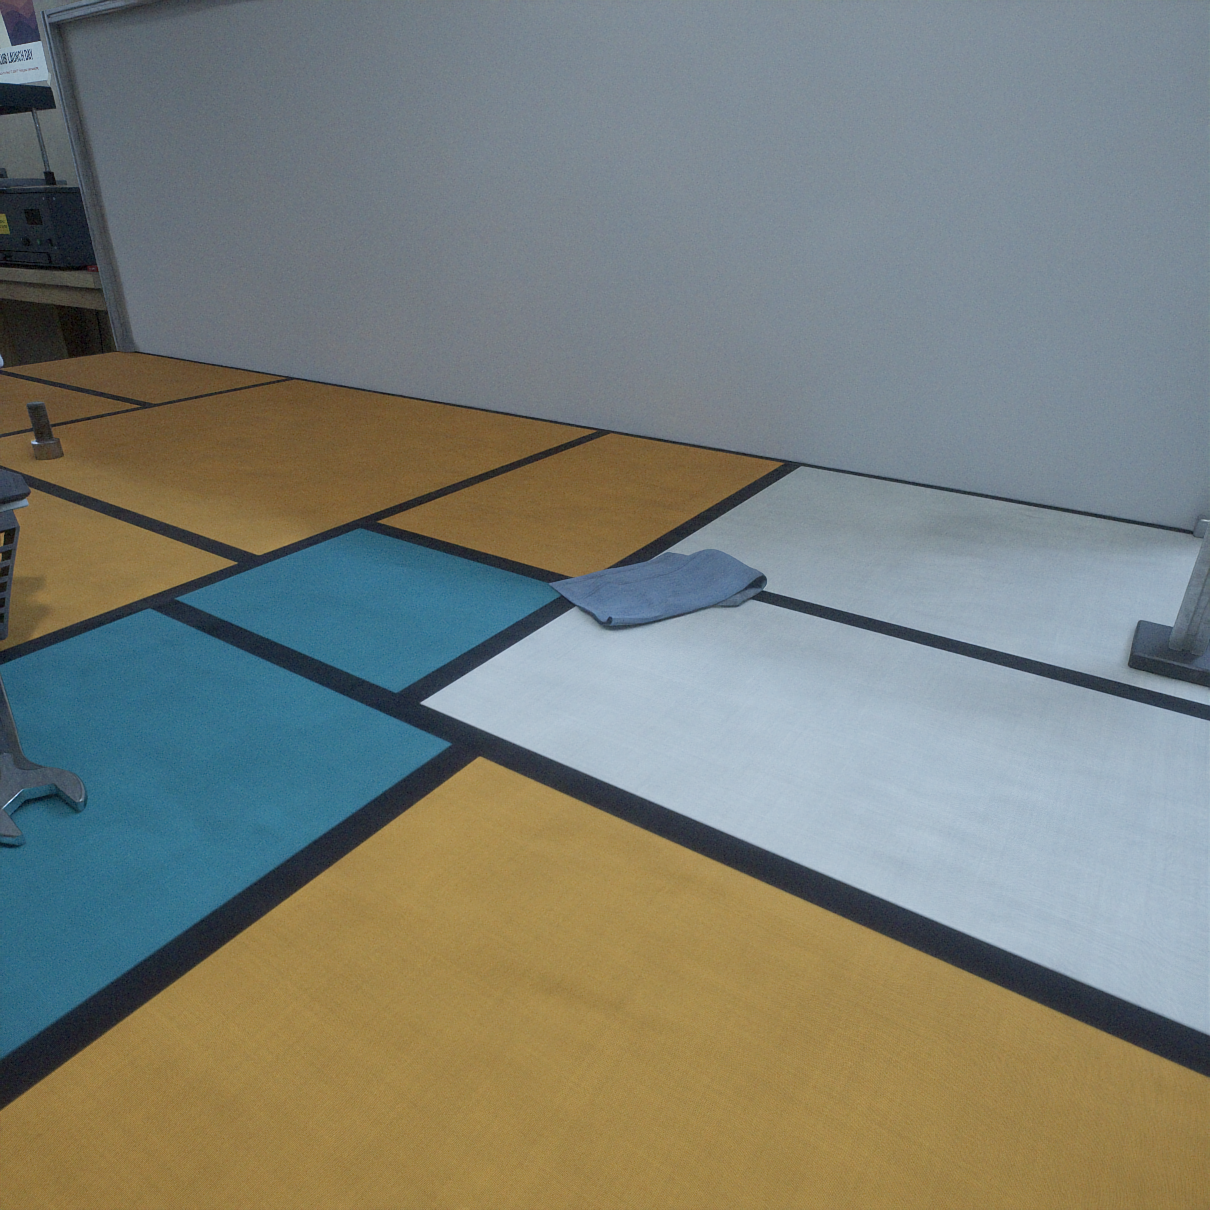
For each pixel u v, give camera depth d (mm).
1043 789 442
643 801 433
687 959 343
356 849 401
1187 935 353
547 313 1113
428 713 507
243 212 1377
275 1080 295
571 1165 269
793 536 774
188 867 389
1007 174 771
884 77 798
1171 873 386
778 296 933
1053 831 413
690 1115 284
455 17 1030
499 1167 268
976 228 801
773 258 920
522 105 1023
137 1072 297
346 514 825
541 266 1092
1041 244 776
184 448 1042
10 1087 291
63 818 419
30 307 3784
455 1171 267
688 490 895
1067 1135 277
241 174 1347
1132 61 693
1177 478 782
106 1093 290
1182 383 754
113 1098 288
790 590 667
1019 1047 307
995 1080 295
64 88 1503
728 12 854
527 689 532
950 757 468
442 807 429
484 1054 304
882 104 807
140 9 1340
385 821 419
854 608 638
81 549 742
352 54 1138
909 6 766
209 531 782
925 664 562
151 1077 295
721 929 357
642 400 1080
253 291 1434
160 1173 266
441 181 1132
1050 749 475
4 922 358
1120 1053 304
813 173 865
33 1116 282
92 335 3571
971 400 860
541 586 673
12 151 3407
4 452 1027
